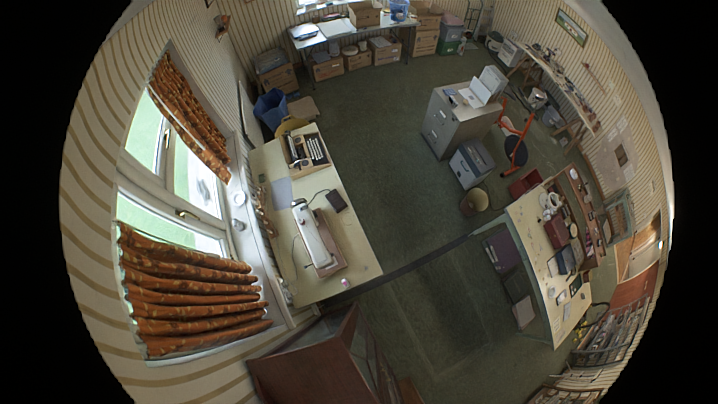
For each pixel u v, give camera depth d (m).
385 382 0.896
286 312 1.072
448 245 2.121
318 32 2.150
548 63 2.151
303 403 0.478
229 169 1.346
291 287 1.303
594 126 1.687
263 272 1.140
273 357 0.533
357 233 1.416
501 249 1.954
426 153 2.451
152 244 0.409
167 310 0.358
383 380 0.872
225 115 1.365
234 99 1.709
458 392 1.591
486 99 1.749
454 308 1.924
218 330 0.613
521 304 1.855
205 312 0.523
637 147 0.913
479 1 2.508
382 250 2.120
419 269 2.058
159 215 0.624
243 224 1.213
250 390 0.450
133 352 0.106
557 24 1.523
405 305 1.950
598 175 2.251
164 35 0.440
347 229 1.424
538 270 1.303
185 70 0.783
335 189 1.473
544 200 1.456
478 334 1.819
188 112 0.832
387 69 2.911
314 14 2.213
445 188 2.318
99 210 0.173
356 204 2.265
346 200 1.485
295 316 1.246
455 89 1.866
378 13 2.020
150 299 0.311
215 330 0.598
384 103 2.684
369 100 2.701
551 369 1.485
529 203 1.473
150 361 0.195
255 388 0.481
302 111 2.569
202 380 0.294
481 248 2.109
